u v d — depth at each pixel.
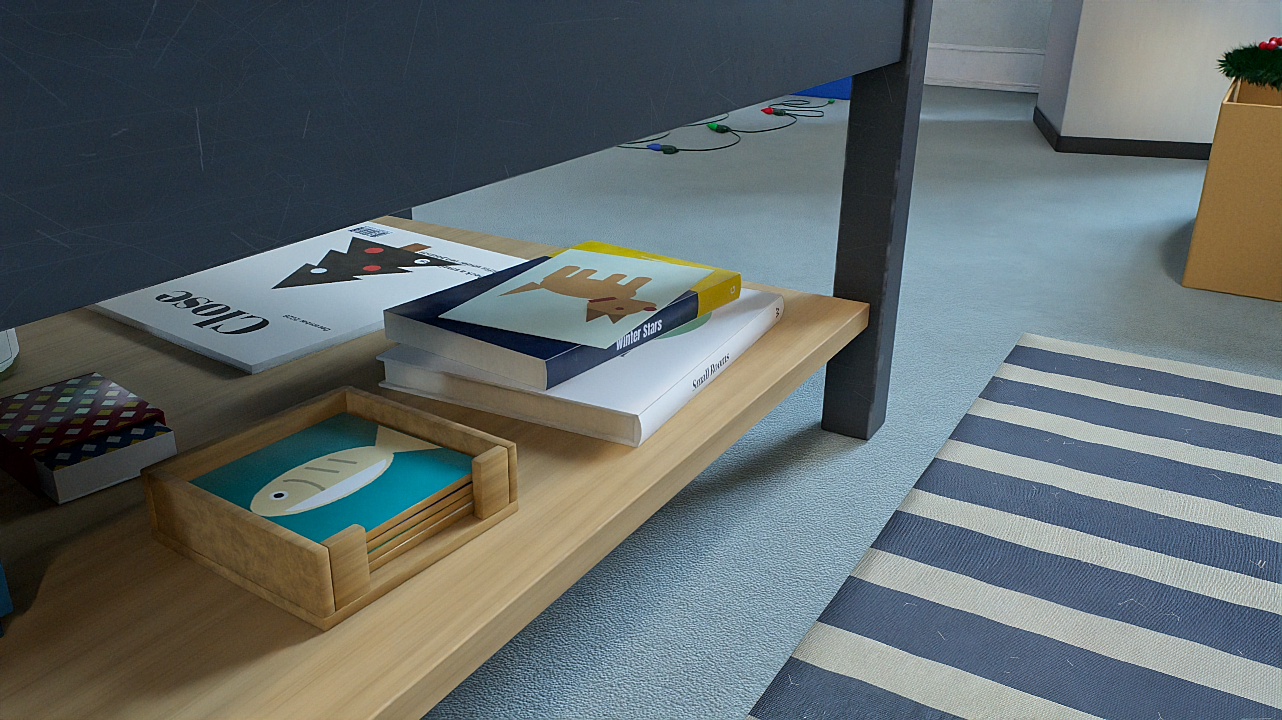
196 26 0.241
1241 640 0.579
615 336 0.589
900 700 0.531
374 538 0.425
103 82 0.225
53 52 0.214
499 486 0.470
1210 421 0.841
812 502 0.717
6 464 0.511
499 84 0.340
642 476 0.519
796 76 0.548
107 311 0.719
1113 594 0.619
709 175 1.670
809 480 0.746
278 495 0.446
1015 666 0.557
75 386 0.555
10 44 0.207
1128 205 1.515
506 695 0.534
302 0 0.265
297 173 0.276
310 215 0.282
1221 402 0.874
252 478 0.459
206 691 0.370
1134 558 0.653
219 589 0.427
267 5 0.257
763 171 1.702
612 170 1.696
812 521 0.694
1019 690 0.539
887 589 0.622
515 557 0.451
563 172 1.678
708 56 0.459
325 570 0.393
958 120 2.186
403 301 0.739
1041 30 2.547
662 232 1.352
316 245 0.866
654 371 0.593
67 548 0.453
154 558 0.447
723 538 0.674
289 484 0.454
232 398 0.599
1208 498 0.723
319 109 0.278
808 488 0.735
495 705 0.527
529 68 0.352
